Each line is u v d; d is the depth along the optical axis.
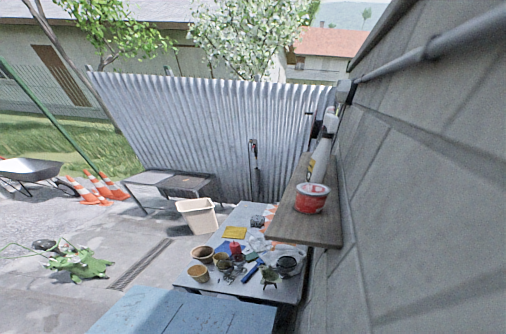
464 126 0.152
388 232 0.236
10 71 1.872
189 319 0.666
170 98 1.804
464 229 0.131
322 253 0.686
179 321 0.659
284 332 1.467
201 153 2.254
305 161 0.895
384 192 0.278
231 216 1.279
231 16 3.660
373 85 0.525
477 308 0.107
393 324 0.178
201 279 0.799
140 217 2.602
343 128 0.989
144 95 1.811
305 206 0.487
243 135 1.987
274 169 2.274
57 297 1.601
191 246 2.190
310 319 0.593
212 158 2.286
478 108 0.142
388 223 0.242
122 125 2.113
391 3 0.435
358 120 0.616
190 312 0.687
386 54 0.466
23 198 2.840
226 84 1.640
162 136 2.144
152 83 1.721
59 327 1.411
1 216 2.458
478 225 0.121
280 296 0.803
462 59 0.176
